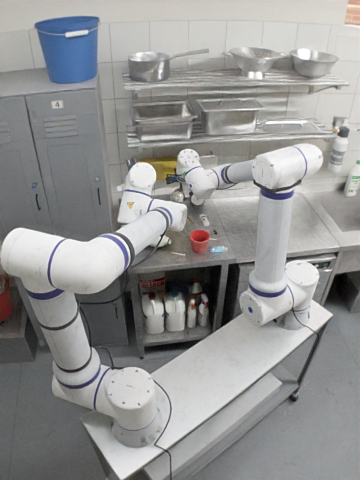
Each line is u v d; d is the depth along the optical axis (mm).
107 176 1986
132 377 1239
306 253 2131
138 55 1819
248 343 1683
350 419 2217
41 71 1784
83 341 1116
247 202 2484
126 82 1778
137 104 2011
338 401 2320
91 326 2468
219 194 2493
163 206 1343
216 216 2361
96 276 832
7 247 867
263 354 1636
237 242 2166
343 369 2506
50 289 912
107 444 1323
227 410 1975
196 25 1828
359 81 2139
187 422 1396
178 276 2936
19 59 1791
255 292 1513
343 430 2163
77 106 1566
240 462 2040
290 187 1255
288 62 2016
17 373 2476
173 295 2411
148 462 1287
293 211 2409
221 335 1719
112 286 2265
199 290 2587
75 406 2307
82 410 2287
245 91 2094
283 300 1539
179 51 1902
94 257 840
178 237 2199
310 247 2133
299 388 2248
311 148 1271
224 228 2267
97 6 1700
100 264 841
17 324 2683
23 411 2261
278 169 1195
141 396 1185
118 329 2527
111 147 2189
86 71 1591
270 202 1290
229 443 1941
